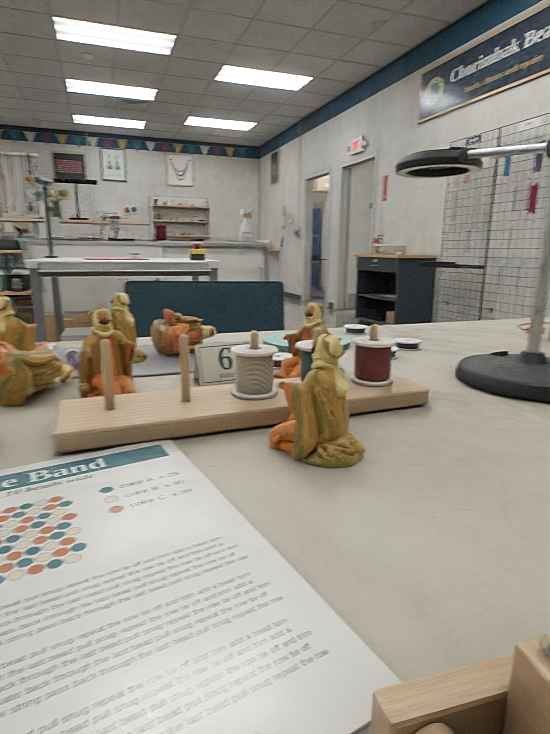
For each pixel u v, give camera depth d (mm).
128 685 175
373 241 6024
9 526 274
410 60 5228
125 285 1174
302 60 5529
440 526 283
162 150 9550
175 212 9879
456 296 4622
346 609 216
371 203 7055
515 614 214
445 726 136
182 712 165
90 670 181
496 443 406
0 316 598
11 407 484
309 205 8140
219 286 1192
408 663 188
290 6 4304
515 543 267
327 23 4623
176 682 177
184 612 211
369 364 498
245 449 388
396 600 222
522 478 343
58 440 368
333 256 7284
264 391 455
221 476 342
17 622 204
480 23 4269
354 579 236
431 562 250
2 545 257
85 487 320
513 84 3955
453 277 4822
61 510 292
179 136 9333
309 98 6913
